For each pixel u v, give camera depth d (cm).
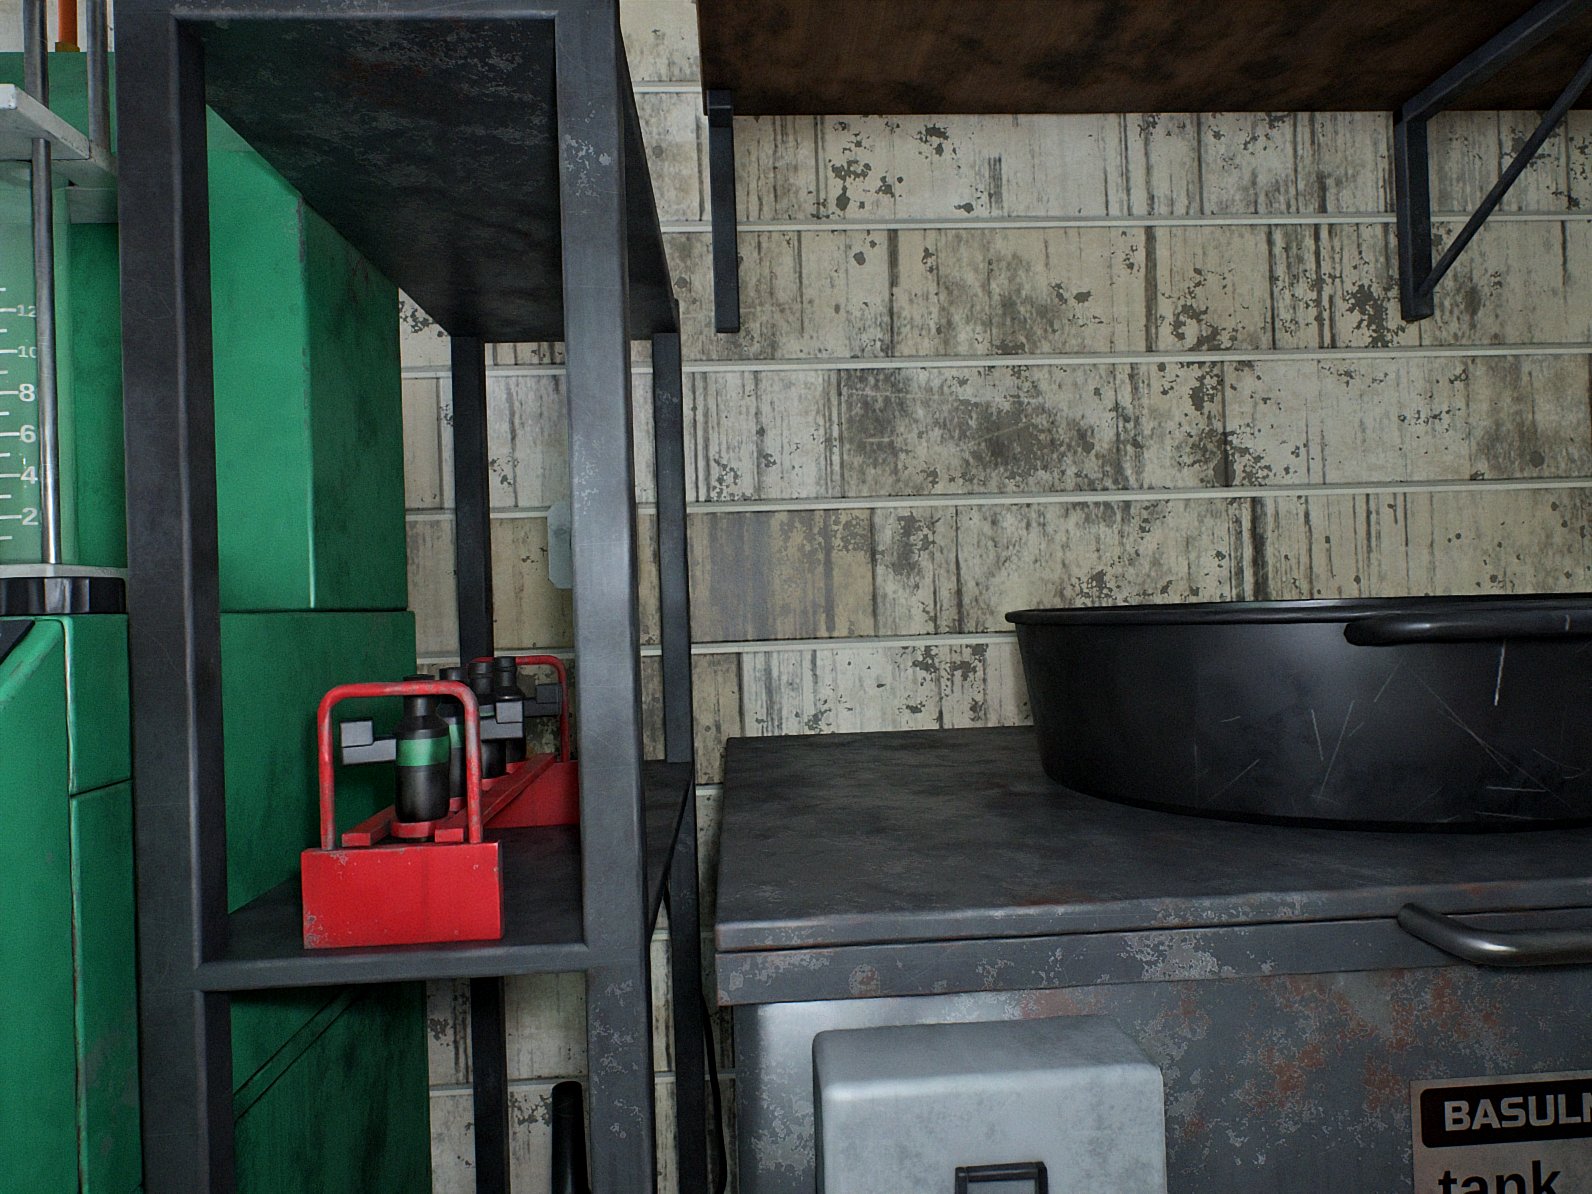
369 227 62.3
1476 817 47.5
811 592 101.4
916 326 102.3
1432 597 76.2
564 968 40.5
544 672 99.8
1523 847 45.1
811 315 101.7
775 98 97.9
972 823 53.7
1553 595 68.6
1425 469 105.1
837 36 87.6
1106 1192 34.5
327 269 66.1
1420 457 105.1
